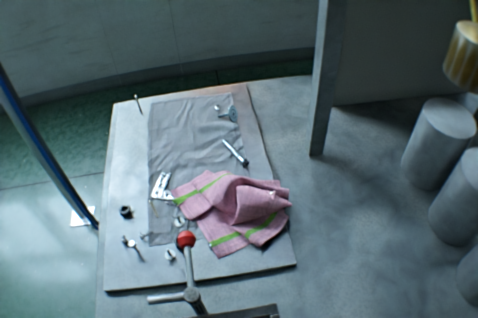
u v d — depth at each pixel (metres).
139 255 0.548
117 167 0.677
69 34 1.858
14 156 1.868
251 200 0.547
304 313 0.482
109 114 2.047
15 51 1.840
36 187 1.696
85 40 1.917
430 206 0.576
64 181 1.200
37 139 1.040
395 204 0.596
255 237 0.539
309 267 0.531
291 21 2.067
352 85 0.733
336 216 0.590
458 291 0.472
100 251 0.567
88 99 2.171
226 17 1.984
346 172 0.652
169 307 0.499
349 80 0.720
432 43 0.663
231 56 2.207
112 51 2.019
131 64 2.122
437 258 0.516
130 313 0.493
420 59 0.696
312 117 0.611
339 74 0.704
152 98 0.816
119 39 1.966
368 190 0.621
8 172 1.782
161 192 0.624
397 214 0.582
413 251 0.531
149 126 0.749
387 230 0.562
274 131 0.734
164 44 2.057
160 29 1.971
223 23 2.013
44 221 1.549
